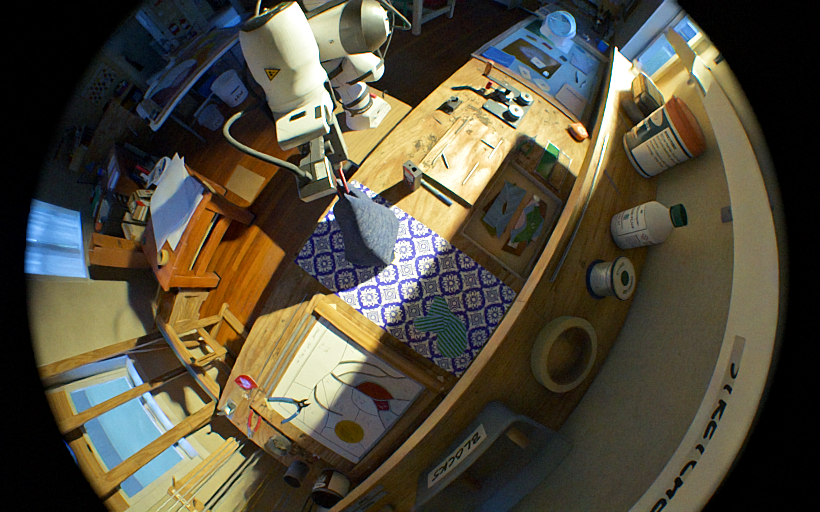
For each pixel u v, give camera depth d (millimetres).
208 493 516
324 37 197
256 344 740
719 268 114
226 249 1634
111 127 853
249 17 1855
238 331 1562
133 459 244
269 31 128
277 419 707
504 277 762
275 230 1646
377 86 1724
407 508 259
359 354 726
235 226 1644
